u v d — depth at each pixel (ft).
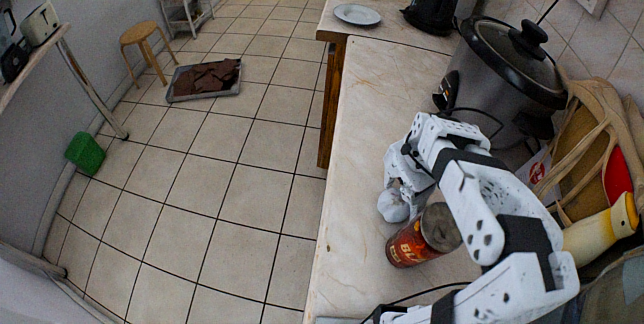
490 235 0.296
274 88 5.639
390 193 1.066
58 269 2.653
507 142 1.130
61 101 3.518
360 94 1.589
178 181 4.199
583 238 0.474
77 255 3.127
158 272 3.253
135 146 4.589
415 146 0.747
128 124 4.927
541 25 1.344
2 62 1.312
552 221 0.294
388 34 2.083
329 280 0.958
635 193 0.269
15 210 2.303
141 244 3.474
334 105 2.853
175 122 4.987
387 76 1.716
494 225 0.291
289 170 4.438
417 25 2.179
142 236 3.555
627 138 0.382
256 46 6.648
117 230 3.548
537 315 0.219
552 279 0.210
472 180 0.395
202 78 5.466
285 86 5.691
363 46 1.930
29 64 1.829
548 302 0.175
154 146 4.613
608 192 0.480
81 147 3.653
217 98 5.418
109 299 2.831
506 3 1.824
